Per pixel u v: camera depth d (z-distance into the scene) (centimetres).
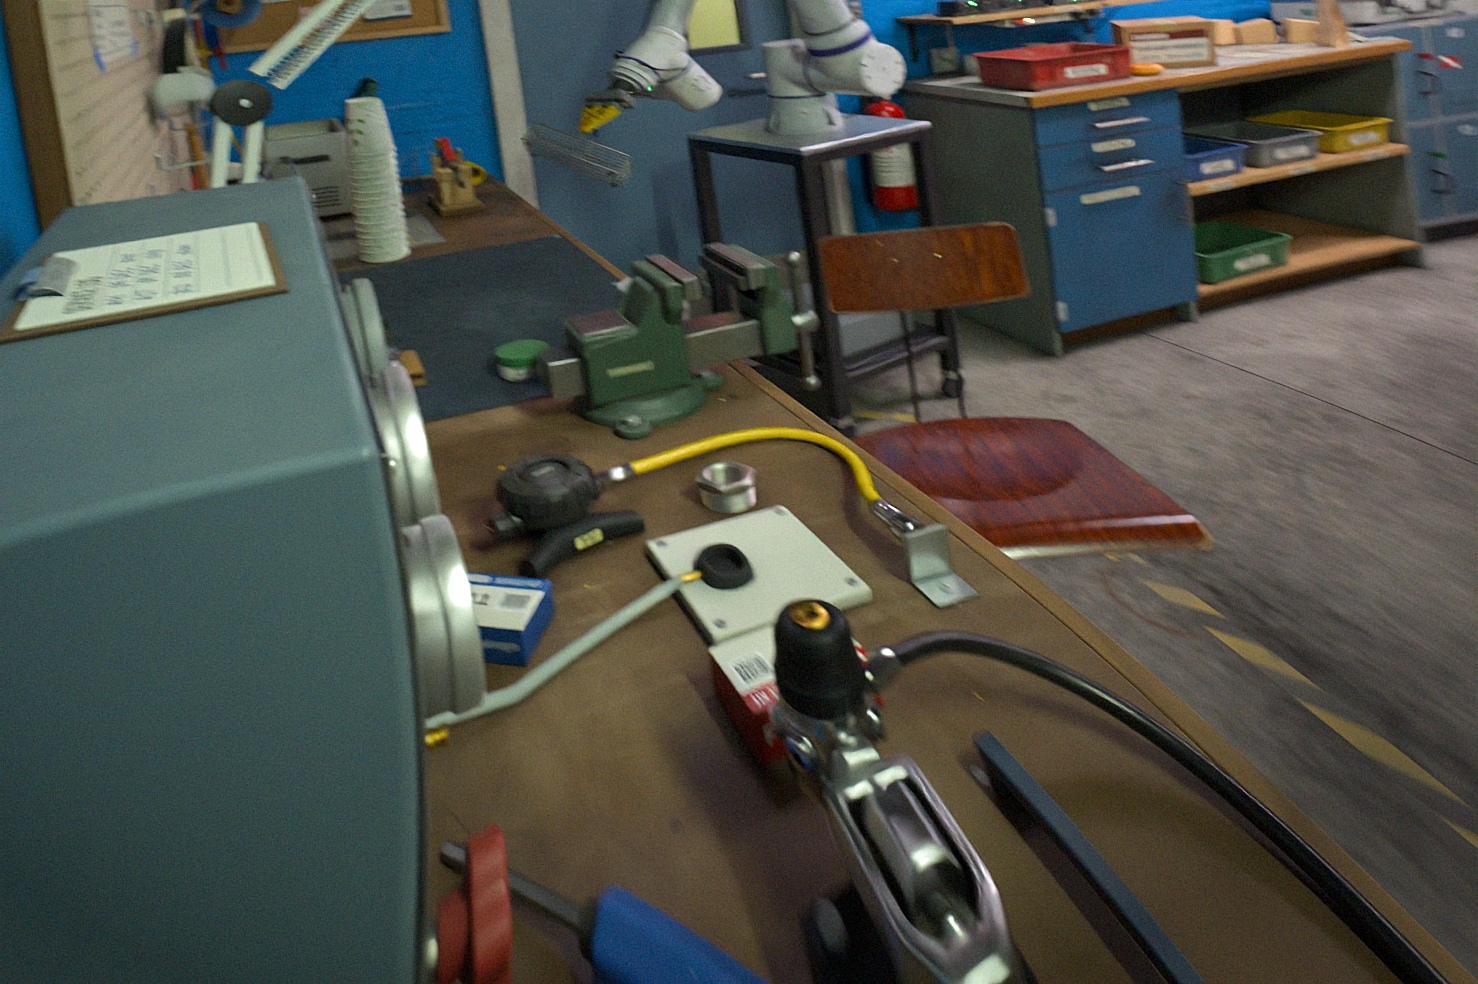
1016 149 285.2
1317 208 355.6
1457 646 176.8
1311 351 271.6
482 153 289.7
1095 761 58.7
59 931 26.6
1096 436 235.4
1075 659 64.3
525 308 138.6
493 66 289.0
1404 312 293.9
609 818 56.9
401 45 282.6
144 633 26.7
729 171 322.2
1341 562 190.4
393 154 171.3
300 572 27.9
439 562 34.5
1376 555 192.8
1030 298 288.8
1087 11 323.2
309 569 28.0
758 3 325.7
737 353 107.6
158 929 27.2
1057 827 54.0
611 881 54.6
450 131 286.8
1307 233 343.1
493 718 63.1
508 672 66.5
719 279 272.3
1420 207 344.7
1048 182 278.4
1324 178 351.6
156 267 49.1
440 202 204.8
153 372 35.9
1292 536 196.3
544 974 52.4
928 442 156.6
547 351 104.7
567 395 101.7
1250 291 312.4
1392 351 269.5
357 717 28.4
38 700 26.1
